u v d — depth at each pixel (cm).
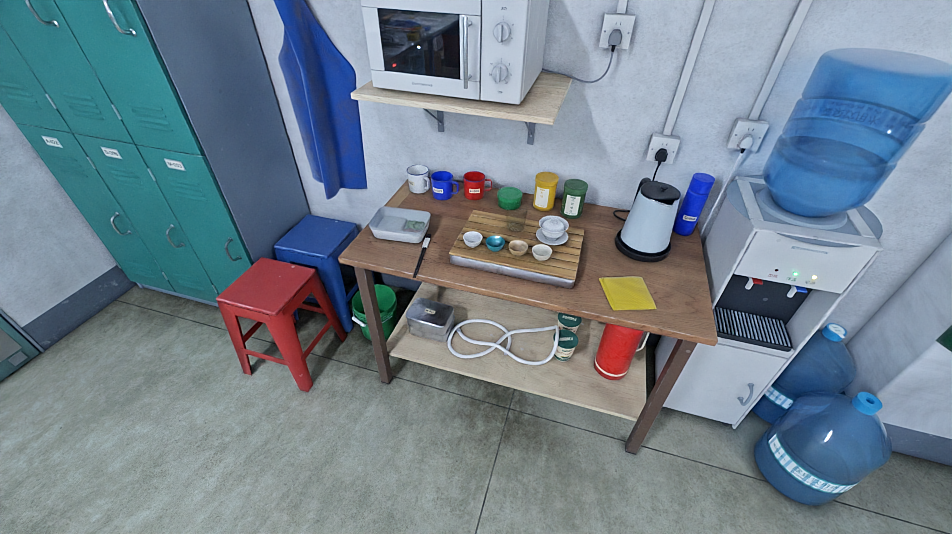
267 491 151.6
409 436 167.9
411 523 144.4
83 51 135.9
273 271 173.2
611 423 173.5
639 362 175.2
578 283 129.1
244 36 156.7
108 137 157.7
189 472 156.4
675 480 156.7
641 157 149.2
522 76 109.2
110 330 207.3
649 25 124.4
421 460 160.7
